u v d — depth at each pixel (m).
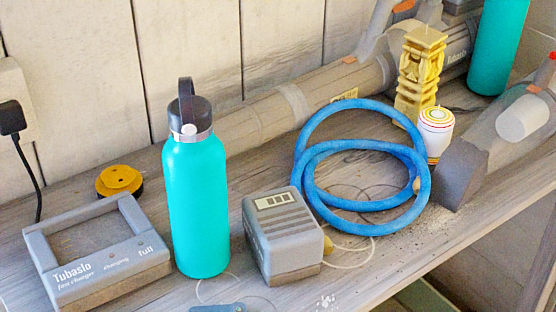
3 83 0.805
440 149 0.997
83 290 0.758
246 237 0.874
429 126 0.974
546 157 1.038
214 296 0.807
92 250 0.828
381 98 1.172
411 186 0.952
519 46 1.272
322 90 1.014
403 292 1.738
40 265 0.781
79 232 0.853
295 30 1.128
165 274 0.824
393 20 1.286
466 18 1.164
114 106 0.975
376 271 0.842
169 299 0.803
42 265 0.781
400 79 1.047
